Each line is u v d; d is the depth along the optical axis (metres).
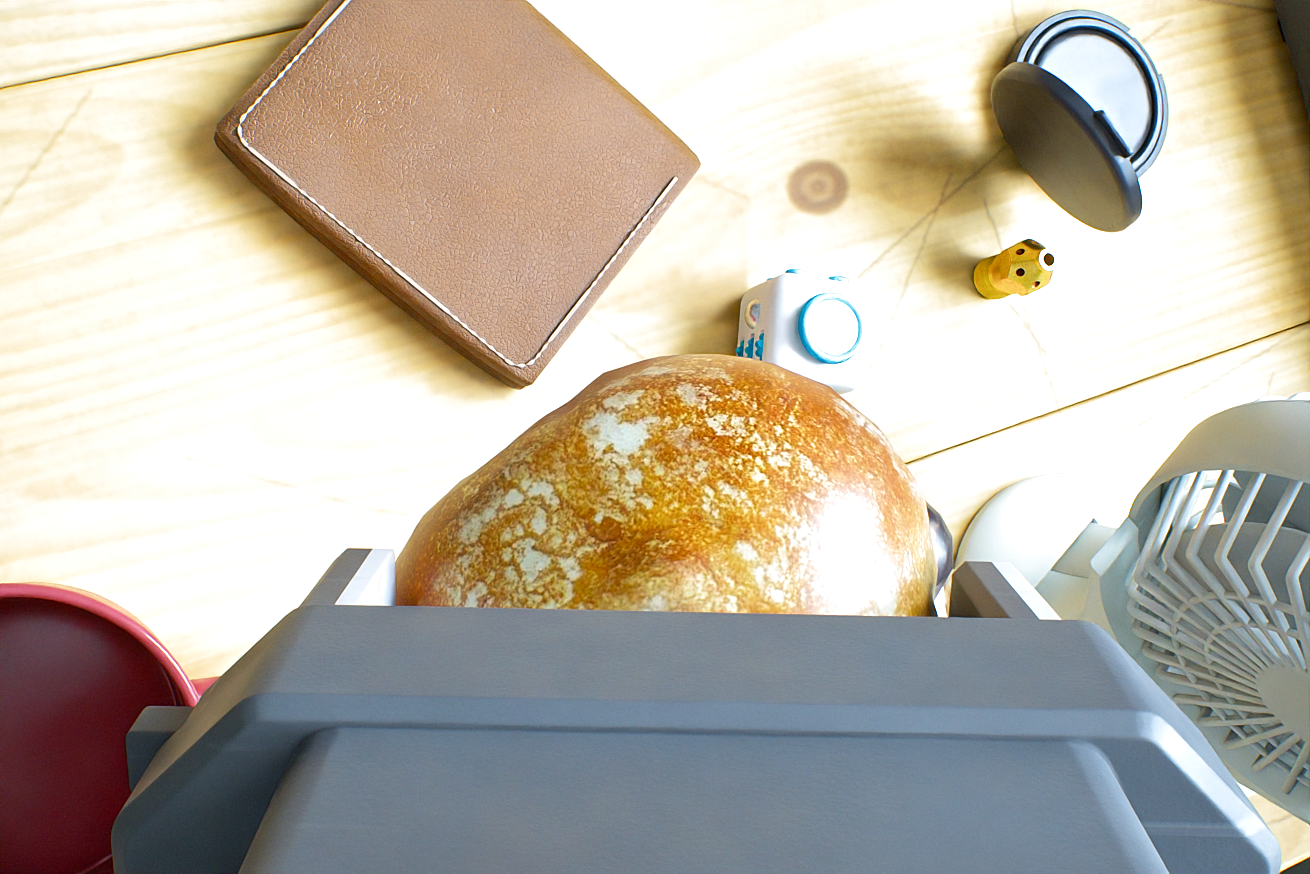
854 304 0.444
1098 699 0.154
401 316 0.438
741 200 0.478
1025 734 0.151
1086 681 0.158
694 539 0.216
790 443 0.226
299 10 0.436
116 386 0.411
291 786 0.140
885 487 0.231
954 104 0.507
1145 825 0.154
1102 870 0.129
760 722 0.151
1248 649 0.393
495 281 0.430
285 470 0.424
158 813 0.153
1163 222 0.532
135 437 0.411
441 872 0.127
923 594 0.231
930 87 0.505
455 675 0.156
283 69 0.415
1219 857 0.155
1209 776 0.154
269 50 0.432
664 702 0.151
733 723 0.150
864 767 0.145
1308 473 0.357
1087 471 0.513
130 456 0.410
